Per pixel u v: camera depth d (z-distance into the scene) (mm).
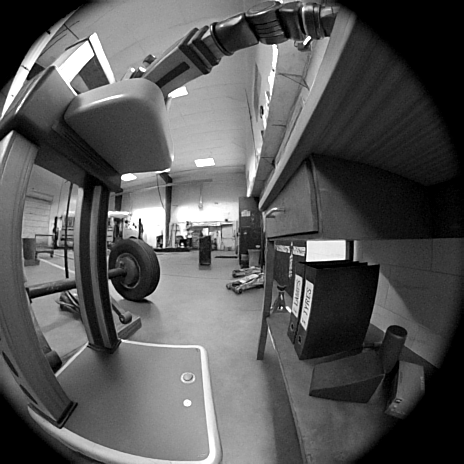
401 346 105
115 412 153
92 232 391
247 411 330
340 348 289
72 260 3449
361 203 185
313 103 111
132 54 2053
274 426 235
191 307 1431
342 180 195
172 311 1308
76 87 2328
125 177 10125
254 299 1633
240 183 11699
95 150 293
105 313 409
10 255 95
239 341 858
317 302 322
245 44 116
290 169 285
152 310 1282
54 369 239
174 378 328
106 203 451
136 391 245
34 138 102
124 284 1465
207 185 12245
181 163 10604
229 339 888
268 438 189
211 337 916
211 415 204
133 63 2456
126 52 1890
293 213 318
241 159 9956
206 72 192
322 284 322
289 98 978
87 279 383
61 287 636
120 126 235
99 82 242
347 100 78
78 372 223
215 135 7596
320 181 205
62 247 6985
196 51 141
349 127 117
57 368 255
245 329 1009
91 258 389
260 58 1485
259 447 159
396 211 160
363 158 167
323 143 172
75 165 244
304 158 231
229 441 199
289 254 1761
